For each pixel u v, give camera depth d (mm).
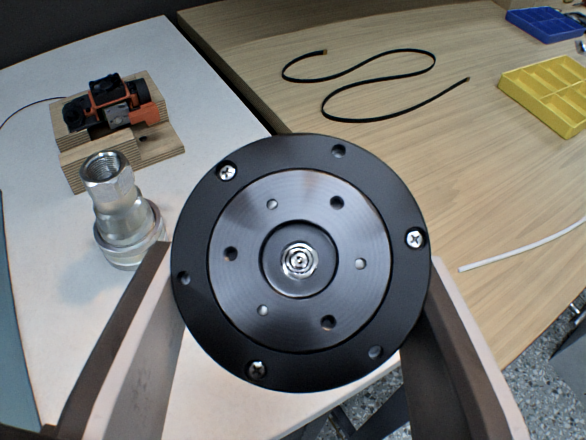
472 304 288
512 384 962
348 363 80
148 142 379
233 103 437
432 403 72
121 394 58
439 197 356
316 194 86
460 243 324
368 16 601
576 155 406
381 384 977
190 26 567
